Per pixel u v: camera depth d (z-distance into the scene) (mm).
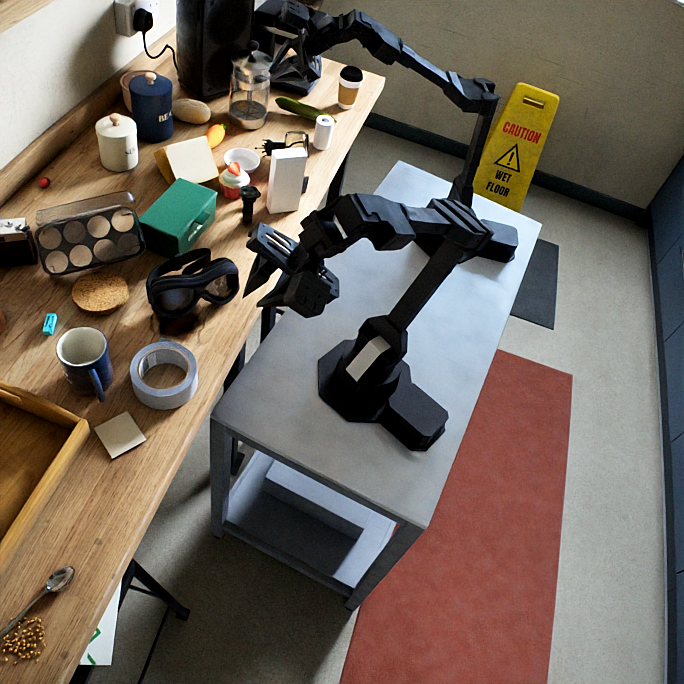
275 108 1586
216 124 1494
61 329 1038
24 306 1052
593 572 1885
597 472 2129
